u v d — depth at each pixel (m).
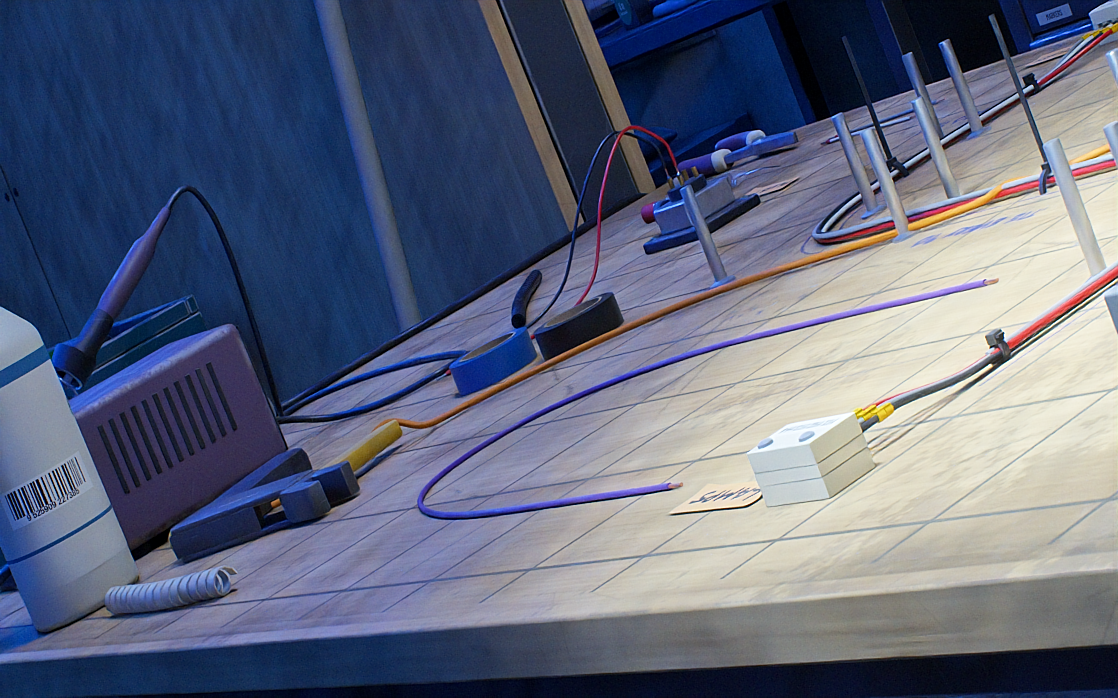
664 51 6.186
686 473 1.326
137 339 3.054
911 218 1.677
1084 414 1.068
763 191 2.162
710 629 1.084
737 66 6.011
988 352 1.217
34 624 1.833
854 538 1.064
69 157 3.385
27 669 1.771
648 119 6.354
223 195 3.083
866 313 1.485
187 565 1.809
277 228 3.007
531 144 2.537
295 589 1.538
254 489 1.802
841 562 1.041
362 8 2.686
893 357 1.344
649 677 1.251
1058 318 1.238
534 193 2.565
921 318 1.400
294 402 2.341
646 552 1.212
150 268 3.315
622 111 2.581
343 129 2.807
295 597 1.516
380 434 1.823
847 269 1.645
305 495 1.718
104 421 1.932
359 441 1.822
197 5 2.960
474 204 2.658
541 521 1.386
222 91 2.989
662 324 1.791
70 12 3.225
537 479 1.497
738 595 1.069
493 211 2.635
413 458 1.771
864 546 1.046
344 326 2.969
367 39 2.701
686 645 1.103
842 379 1.354
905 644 0.983
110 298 2.159
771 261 1.817
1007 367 1.207
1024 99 1.560
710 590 1.097
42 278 3.603
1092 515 0.939
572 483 1.439
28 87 3.406
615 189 2.567
